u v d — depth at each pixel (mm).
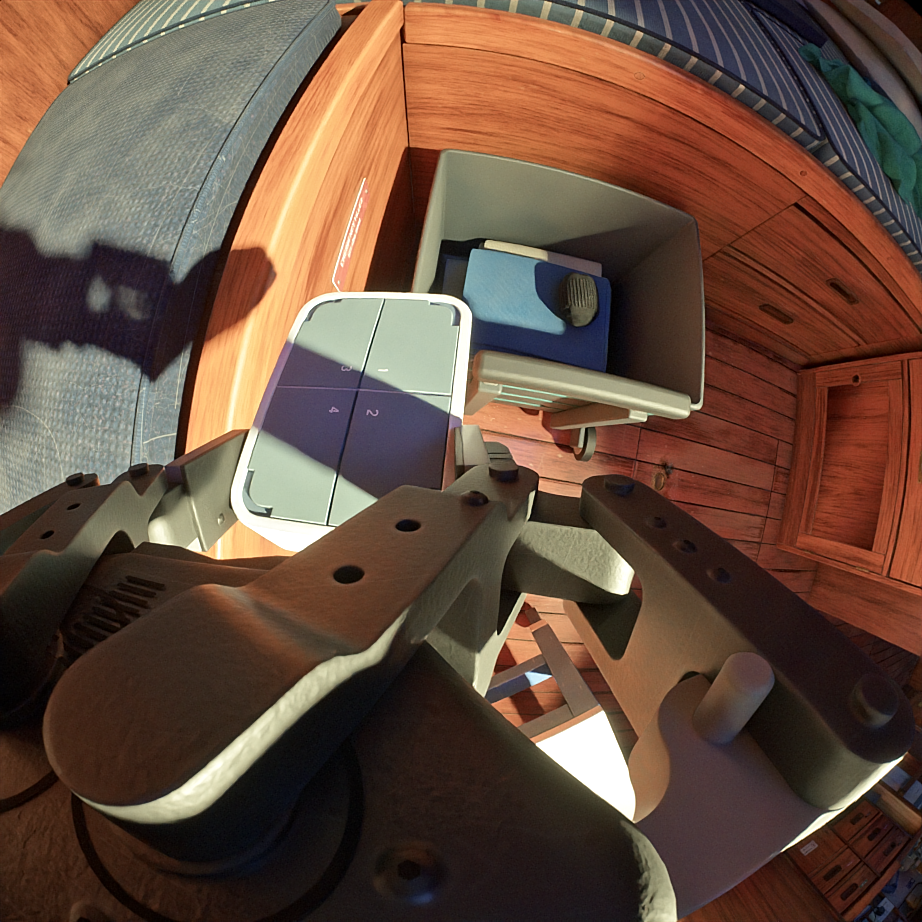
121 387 162
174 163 150
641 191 435
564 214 482
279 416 99
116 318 157
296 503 89
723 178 332
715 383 789
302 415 99
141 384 164
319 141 185
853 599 666
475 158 385
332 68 174
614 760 432
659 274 507
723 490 810
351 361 107
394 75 265
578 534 56
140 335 162
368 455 94
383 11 167
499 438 774
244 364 195
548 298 562
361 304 118
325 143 194
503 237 588
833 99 169
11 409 150
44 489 159
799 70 168
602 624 54
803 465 765
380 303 118
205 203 163
